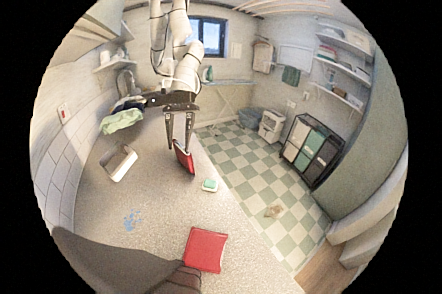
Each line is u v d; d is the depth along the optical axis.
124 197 0.250
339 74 0.668
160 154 0.394
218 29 1.215
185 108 0.298
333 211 0.772
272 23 1.043
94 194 0.222
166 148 0.419
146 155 0.385
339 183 0.728
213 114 2.215
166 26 0.248
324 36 0.454
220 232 0.217
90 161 0.324
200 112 2.057
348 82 0.599
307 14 0.449
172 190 0.292
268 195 1.209
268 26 1.144
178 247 0.181
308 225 0.856
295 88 1.373
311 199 1.103
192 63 0.284
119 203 0.231
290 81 1.248
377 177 0.274
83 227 0.117
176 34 0.232
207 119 2.222
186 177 0.328
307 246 0.669
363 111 0.533
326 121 1.096
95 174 0.282
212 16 0.999
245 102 2.384
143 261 0.076
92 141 0.412
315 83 0.952
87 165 0.304
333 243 0.535
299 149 1.284
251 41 1.509
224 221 0.237
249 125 2.208
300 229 0.845
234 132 2.149
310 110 1.281
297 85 1.199
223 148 1.803
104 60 0.360
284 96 1.613
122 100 0.511
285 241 0.780
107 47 0.436
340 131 0.929
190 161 0.297
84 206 0.172
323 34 0.437
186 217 0.239
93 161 0.328
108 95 0.652
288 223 0.926
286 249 0.710
